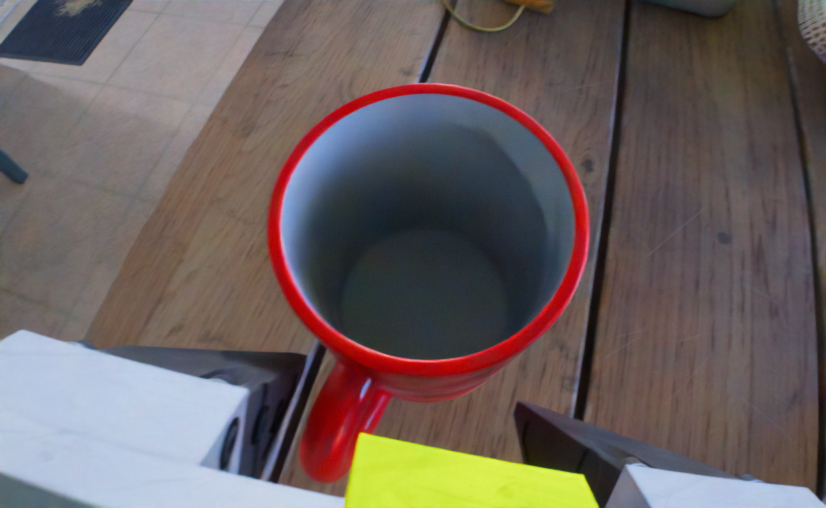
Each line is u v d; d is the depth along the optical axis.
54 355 0.071
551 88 0.302
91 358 0.073
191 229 0.260
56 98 1.311
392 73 0.308
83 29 1.435
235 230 0.259
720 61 0.315
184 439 0.062
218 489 0.054
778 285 0.243
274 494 0.055
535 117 0.292
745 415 0.214
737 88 0.305
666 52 0.318
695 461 0.100
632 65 0.312
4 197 1.163
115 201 1.151
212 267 0.250
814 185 0.271
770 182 0.272
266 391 0.093
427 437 0.213
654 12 0.337
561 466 0.104
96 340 0.232
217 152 0.282
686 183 0.271
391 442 0.054
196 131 1.241
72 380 0.066
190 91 1.304
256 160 0.279
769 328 0.233
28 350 0.070
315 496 0.057
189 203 0.267
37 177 1.188
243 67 0.312
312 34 0.325
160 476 0.053
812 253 0.258
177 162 1.199
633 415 0.216
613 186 0.275
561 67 0.310
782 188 0.270
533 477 0.054
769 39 0.328
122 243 1.100
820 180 0.273
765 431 0.211
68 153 1.220
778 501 0.076
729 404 0.217
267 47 0.320
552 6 0.331
